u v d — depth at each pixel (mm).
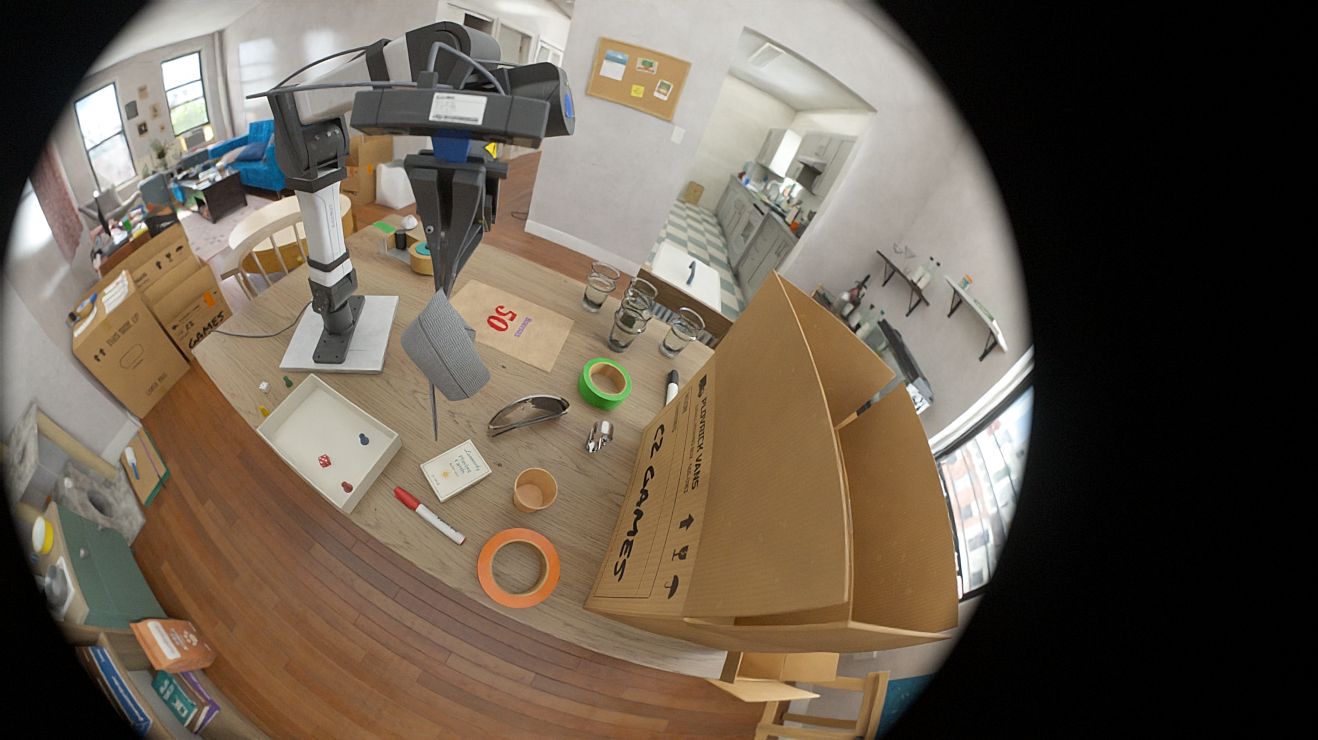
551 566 371
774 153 2956
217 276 1710
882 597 127
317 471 424
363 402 519
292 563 846
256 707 434
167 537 696
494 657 789
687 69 1139
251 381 494
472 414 543
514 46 2837
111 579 314
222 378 481
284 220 730
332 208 373
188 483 875
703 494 264
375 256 797
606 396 568
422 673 712
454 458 467
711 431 312
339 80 205
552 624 346
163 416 1004
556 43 3195
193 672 378
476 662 769
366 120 138
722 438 274
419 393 551
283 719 445
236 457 1025
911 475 166
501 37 2784
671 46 1077
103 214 935
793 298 288
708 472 276
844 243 1276
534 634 859
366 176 2395
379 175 2377
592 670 779
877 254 1132
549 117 200
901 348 739
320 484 413
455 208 214
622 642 333
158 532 687
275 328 585
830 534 96
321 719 499
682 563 230
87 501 421
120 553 446
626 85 1402
